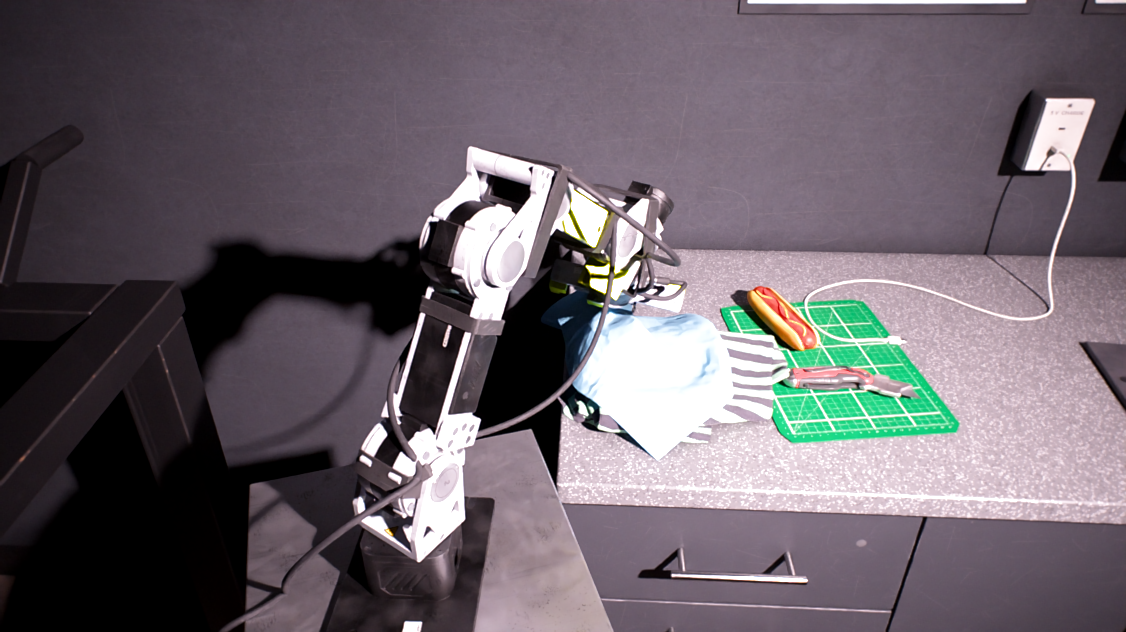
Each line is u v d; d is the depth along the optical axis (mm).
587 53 1202
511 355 1507
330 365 1542
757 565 997
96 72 1258
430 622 721
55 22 1220
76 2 1202
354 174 1327
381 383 1559
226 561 1316
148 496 1761
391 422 688
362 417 1608
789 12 1153
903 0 1136
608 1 1161
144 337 1050
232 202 1366
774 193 1306
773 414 1001
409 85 1242
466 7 1176
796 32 1171
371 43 1211
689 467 927
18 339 1093
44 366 964
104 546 1856
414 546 694
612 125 1259
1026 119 1206
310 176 1333
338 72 1237
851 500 896
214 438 1253
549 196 688
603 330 1035
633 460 937
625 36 1186
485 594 756
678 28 1176
